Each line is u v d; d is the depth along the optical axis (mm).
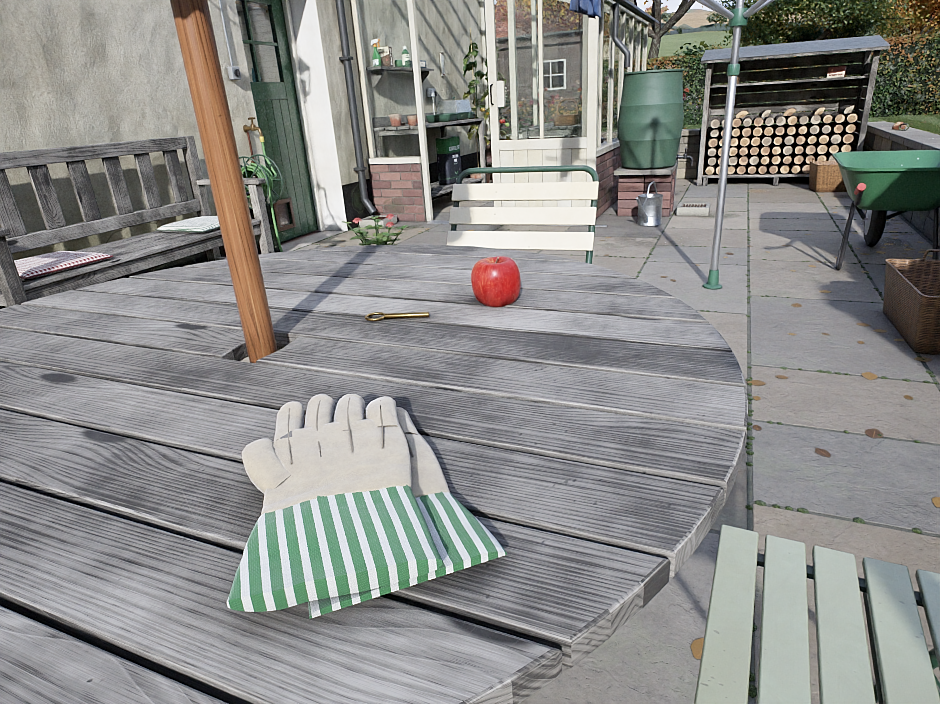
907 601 662
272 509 419
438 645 340
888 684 573
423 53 6291
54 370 774
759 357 2358
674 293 3163
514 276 879
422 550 370
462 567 381
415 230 5184
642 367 666
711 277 3188
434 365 705
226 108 685
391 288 1015
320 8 4733
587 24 4395
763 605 669
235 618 367
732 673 593
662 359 683
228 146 693
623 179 5110
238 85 4046
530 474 489
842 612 653
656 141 4841
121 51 3271
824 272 3350
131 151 3252
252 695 319
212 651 346
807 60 6209
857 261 3511
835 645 616
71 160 2964
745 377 2206
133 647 353
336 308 932
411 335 802
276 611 371
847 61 6084
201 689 336
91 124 3160
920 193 3064
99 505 490
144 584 399
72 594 394
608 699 1065
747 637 631
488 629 349
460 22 7013
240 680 327
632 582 375
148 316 950
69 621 375
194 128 3755
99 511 493
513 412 588
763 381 2167
